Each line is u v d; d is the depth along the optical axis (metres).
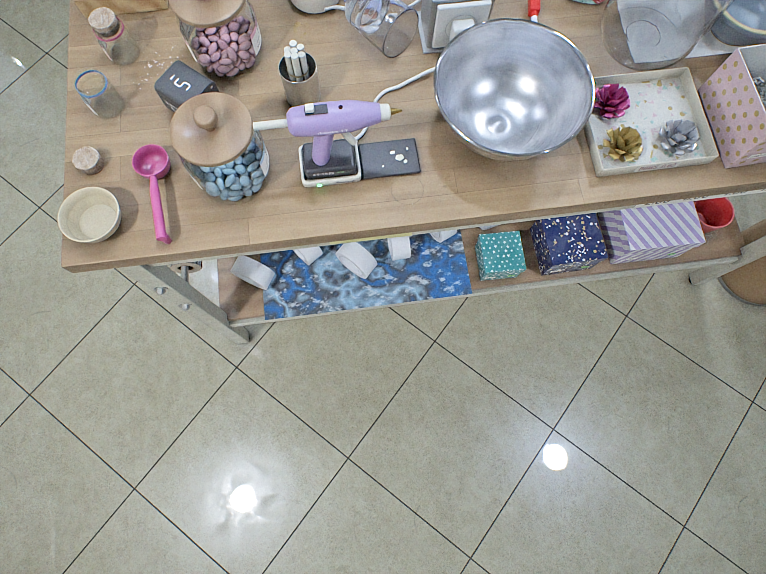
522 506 1.510
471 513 1.503
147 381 1.599
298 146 0.816
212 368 1.612
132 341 1.633
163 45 0.866
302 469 1.532
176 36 0.871
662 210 1.354
